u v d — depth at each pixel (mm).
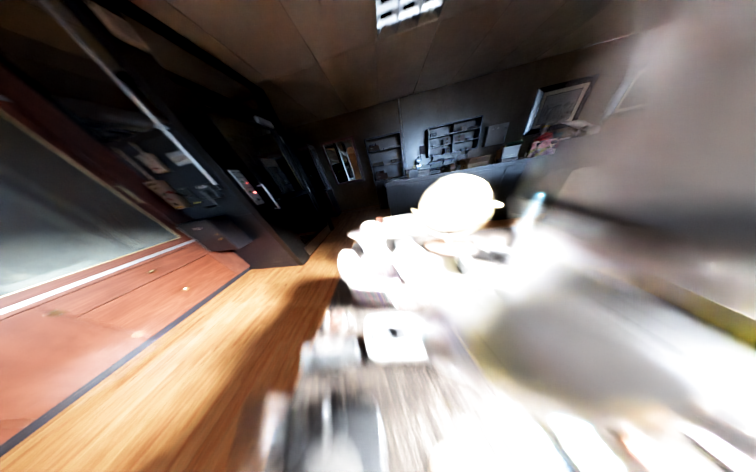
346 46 1360
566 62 2203
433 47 1571
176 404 756
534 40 1762
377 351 240
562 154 1455
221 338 1071
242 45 1171
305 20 1078
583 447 153
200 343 1064
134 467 590
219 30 1038
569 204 57
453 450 171
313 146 3158
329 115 2745
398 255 402
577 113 2537
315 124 2903
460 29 1410
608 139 50
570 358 60
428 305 348
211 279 1504
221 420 672
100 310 937
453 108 2618
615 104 51
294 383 750
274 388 746
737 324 62
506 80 2359
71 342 842
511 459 160
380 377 243
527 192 1719
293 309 1205
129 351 1006
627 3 1478
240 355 932
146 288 1118
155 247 1200
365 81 1930
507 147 1495
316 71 1595
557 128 2692
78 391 866
